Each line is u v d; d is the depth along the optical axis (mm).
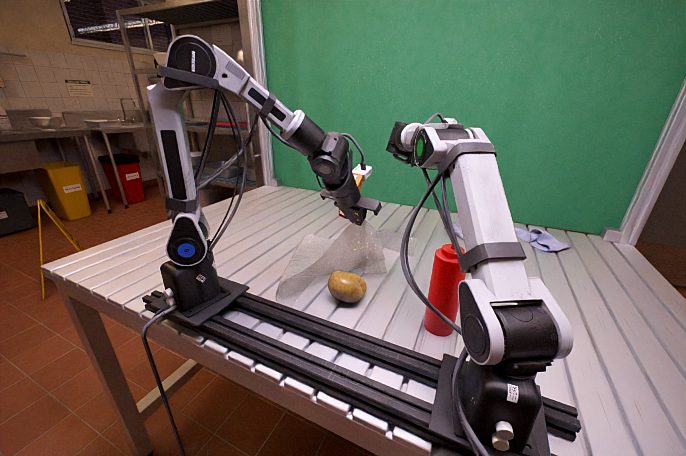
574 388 442
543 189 985
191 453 1095
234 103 2557
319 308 602
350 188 599
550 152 940
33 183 3193
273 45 1215
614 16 776
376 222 1034
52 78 3171
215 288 562
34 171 2989
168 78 392
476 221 352
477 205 357
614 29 785
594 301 639
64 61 3232
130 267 734
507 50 893
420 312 595
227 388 1342
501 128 973
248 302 568
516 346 296
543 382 450
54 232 2838
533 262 791
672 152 787
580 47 824
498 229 348
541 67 878
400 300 637
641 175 866
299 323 519
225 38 2362
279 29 1181
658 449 365
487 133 994
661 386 447
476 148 383
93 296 652
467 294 334
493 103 956
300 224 1005
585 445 379
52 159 3297
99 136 3654
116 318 666
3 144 2482
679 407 417
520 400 298
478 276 345
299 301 621
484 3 882
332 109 1202
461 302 348
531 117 932
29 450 1095
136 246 837
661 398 431
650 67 783
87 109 3495
